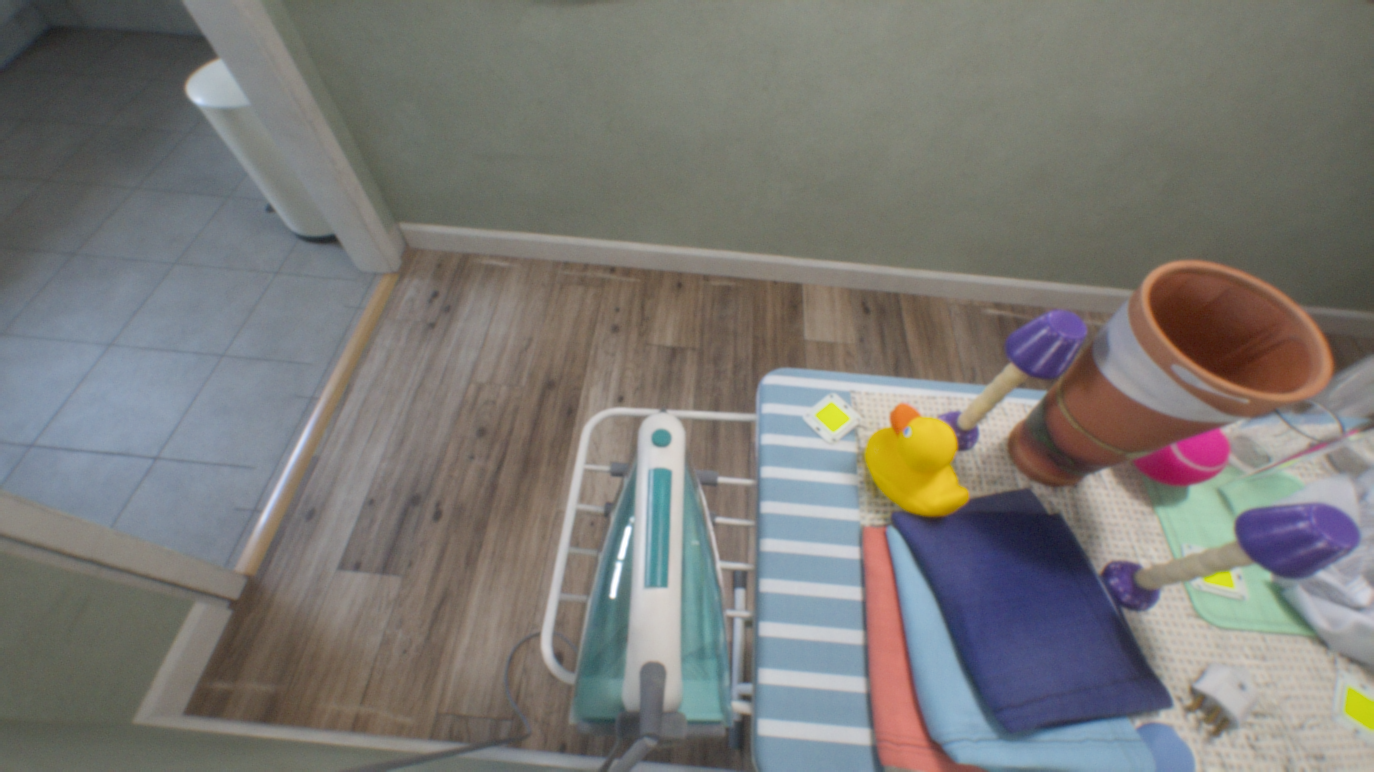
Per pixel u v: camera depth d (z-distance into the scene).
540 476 1.399
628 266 1.794
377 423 1.455
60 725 0.834
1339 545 0.305
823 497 0.483
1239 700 0.395
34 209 1.812
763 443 0.511
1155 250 1.574
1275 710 0.408
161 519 1.294
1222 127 1.257
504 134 1.427
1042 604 0.418
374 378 1.528
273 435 1.422
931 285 1.751
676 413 0.540
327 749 0.906
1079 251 1.600
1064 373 0.441
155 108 2.129
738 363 1.612
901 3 1.098
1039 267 1.666
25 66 2.251
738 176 1.481
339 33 1.238
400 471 1.387
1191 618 0.441
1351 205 1.397
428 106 1.375
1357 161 1.295
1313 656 0.430
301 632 1.181
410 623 1.202
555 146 1.446
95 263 1.701
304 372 1.528
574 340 1.629
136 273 1.687
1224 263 1.594
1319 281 1.622
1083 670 0.393
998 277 1.716
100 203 1.840
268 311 1.634
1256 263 1.584
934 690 0.379
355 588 1.234
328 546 1.280
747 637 1.220
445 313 1.660
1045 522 0.471
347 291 1.688
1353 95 1.168
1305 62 1.125
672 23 1.165
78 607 0.892
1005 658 0.386
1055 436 0.444
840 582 0.445
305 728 1.071
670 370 1.588
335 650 1.166
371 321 1.627
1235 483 0.483
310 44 1.265
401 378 1.533
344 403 1.482
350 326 1.619
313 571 1.249
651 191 1.547
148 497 1.321
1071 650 0.401
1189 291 0.383
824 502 0.481
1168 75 1.172
